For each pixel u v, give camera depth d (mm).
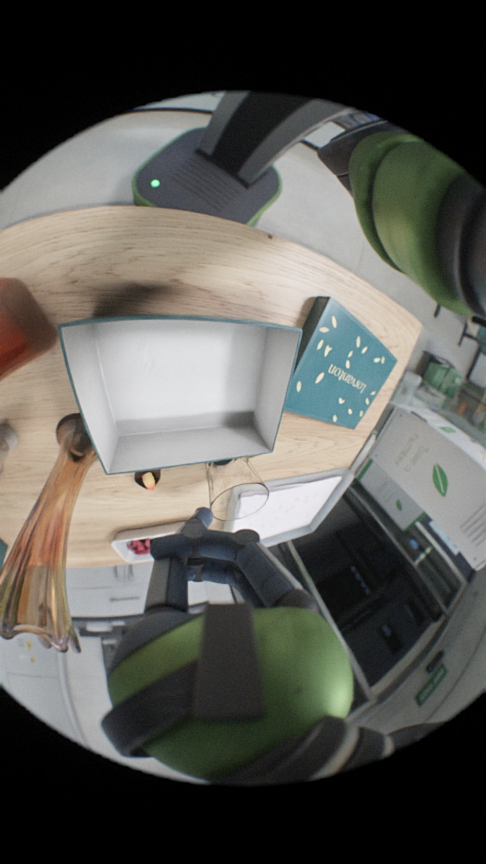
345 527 4559
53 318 133
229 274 172
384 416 554
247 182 396
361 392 308
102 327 157
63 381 172
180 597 78
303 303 215
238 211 480
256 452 242
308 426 354
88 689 468
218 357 220
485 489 250
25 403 162
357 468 2589
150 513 350
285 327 155
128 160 293
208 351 212
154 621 53
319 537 4148
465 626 898
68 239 95
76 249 105
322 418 312
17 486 209
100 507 297
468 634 801
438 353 1750
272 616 57
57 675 419
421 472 397
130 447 219
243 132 168
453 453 323
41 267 98
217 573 111
